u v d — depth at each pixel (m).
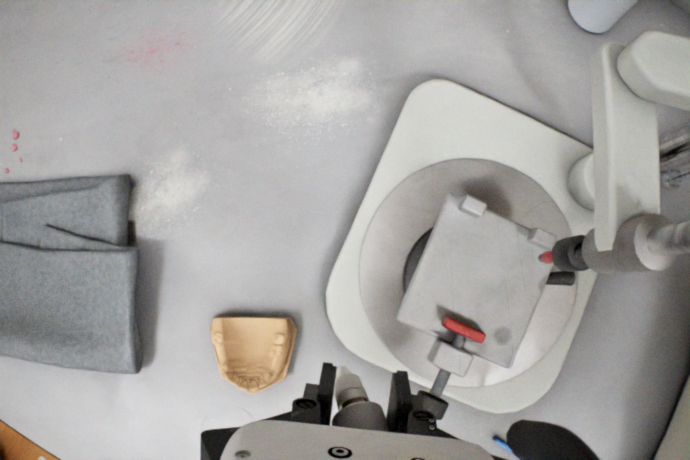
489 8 0.461
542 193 0.422
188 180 0.459
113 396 0.447
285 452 0.178
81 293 0.441
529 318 0.357
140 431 0.443
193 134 0.462
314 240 0.450
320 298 0.446
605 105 0.202
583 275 0.417
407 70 0.459
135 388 0.446
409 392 0.248
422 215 0.425
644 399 0.427
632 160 0.197
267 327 0.427
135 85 0.469
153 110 0.466
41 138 0.469
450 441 0.197
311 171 0.455
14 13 0.482
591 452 0.050
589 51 0.454
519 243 0.361
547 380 0.411
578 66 0.453
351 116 0.458
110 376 0.448
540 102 0.452
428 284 0.361
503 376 0.412
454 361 0.343
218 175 0.458
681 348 0.428
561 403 0.430
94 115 0.468
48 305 0.441
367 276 0.423
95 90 0.470
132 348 0.420
